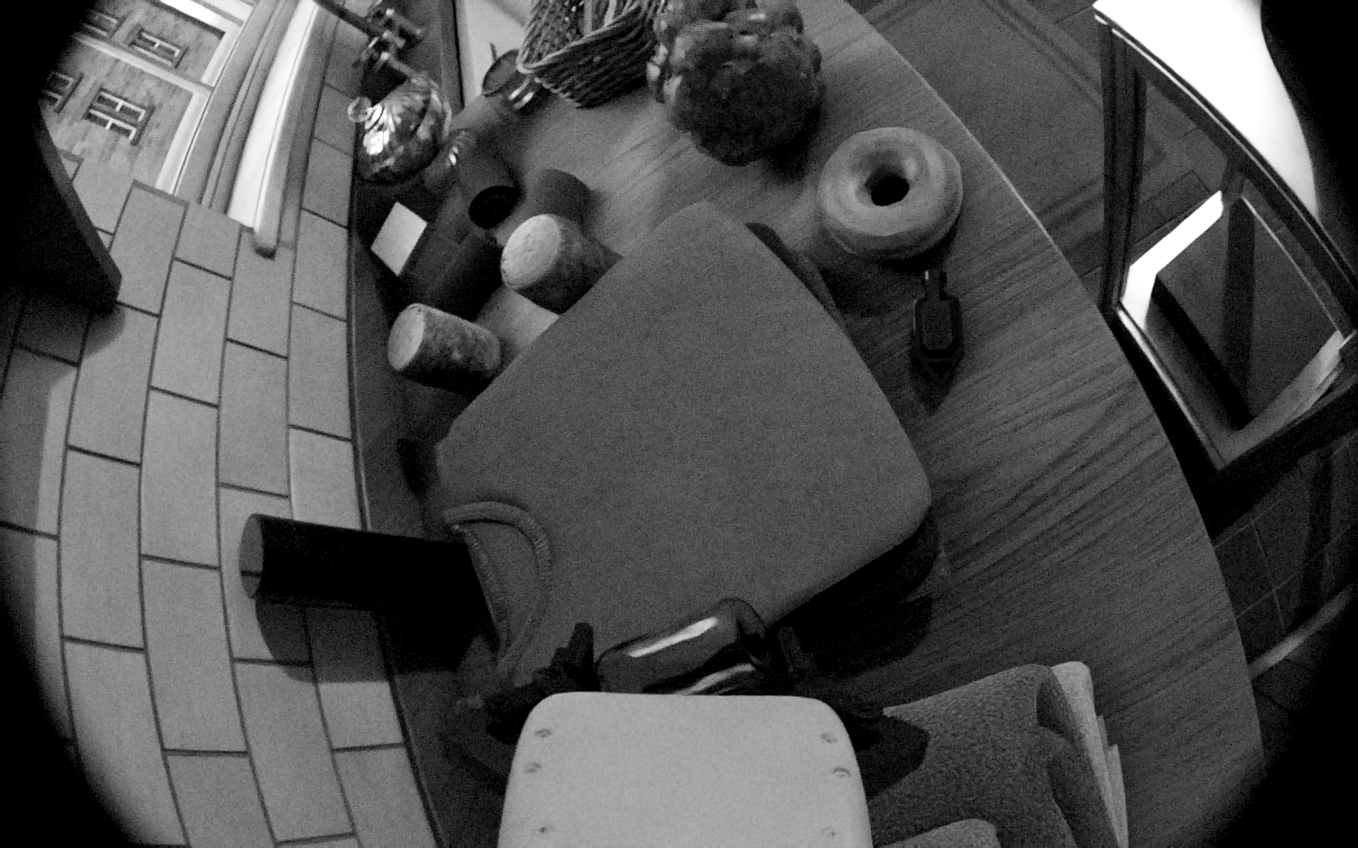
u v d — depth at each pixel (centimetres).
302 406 56.4
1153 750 24.8
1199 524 27.1
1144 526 29.2
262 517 38.2
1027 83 125.4
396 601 45.9
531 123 68.4
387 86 93.7
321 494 53.9
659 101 44.9
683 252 42.6
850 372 35.3
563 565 43.9
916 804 21.8
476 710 20.0
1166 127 104.3
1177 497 28.3
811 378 36.6
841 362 35.8
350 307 67.6
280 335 57.4
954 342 36.9
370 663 49.0
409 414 67.4
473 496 50.4
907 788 22.6
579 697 19.2
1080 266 113.5
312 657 44.5
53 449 30.4
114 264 37.3
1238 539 83.3
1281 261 68.6
